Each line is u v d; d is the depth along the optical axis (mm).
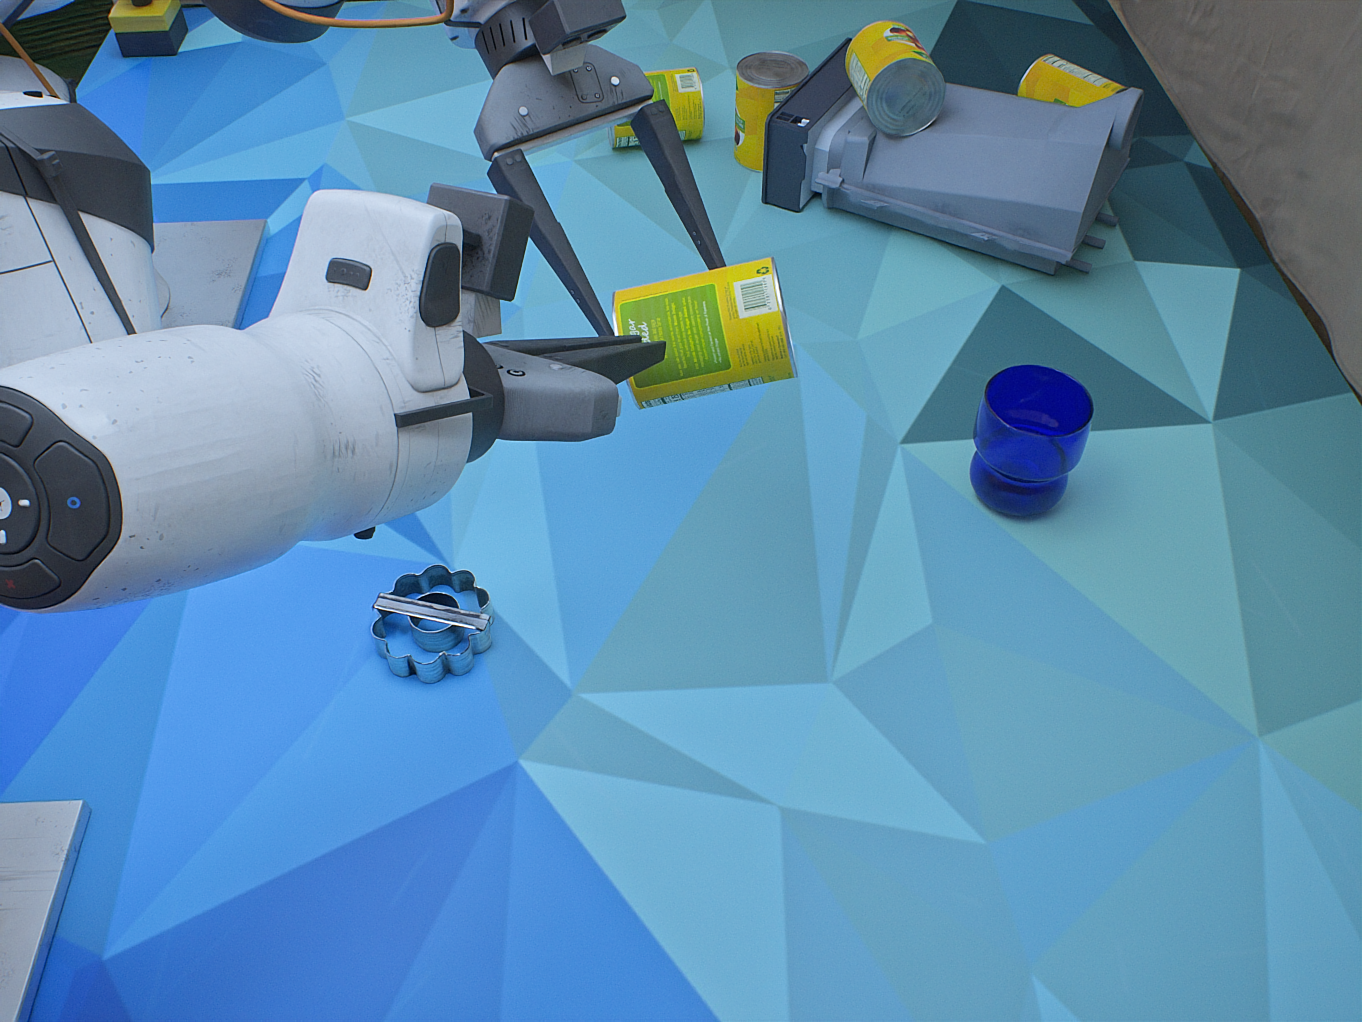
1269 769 827
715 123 1400
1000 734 848
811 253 1229
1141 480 1012
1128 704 864
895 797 816
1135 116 1112
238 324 1153
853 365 1113
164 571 379
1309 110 1155
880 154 1202
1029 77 1341
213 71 1496
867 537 972
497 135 748
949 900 767
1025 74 1344
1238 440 1043
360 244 467
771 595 933
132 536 362
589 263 1221
